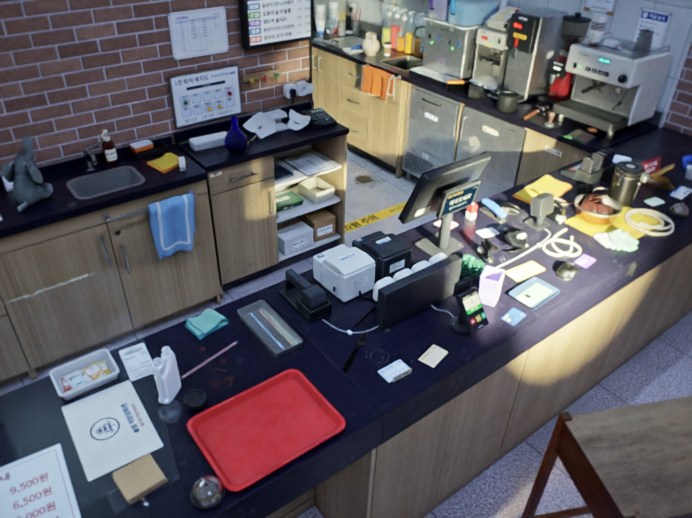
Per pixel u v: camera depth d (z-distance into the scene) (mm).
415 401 1708
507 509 2356
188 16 2920
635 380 2971
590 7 3674
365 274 2037
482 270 2165
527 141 3641
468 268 2229
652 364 3070
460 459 2219
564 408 2790
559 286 2146
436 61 4299
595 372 2769
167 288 3125
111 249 2807
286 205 3576
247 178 3174
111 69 2821
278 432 1567
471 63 4154
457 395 1869
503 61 3914
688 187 2856
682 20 3259
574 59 3360
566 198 2731
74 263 2722
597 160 2854
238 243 3355
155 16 2830
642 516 1520
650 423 1784
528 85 3813
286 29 3233
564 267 2186
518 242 2328
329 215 3815
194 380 1725
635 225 2529
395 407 1651
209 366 1774
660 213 2607
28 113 2688
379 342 1877
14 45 2516
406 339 1891
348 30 5545
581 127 3510
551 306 2047
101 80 2817
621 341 2790
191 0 2896
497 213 2520
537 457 2570
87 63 2739
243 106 3373
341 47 4947
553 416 2741
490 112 3771
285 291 2076
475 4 3906
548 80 3921
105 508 1371
